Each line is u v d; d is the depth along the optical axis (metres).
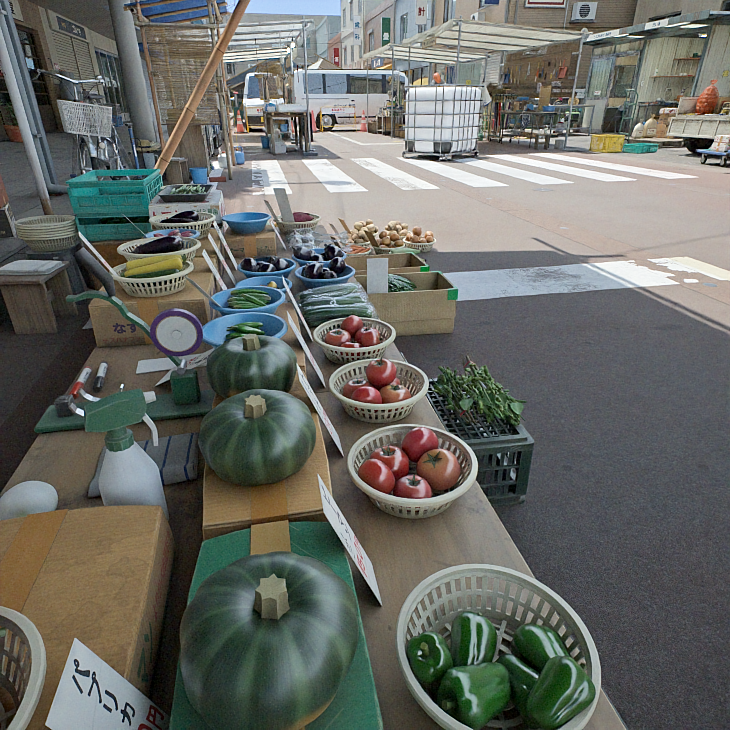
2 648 0.482
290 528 0.657
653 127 11.865
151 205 2.183
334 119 19.044
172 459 0.937
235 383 0.885
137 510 0.693
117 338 1.383
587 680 0.504
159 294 1.379
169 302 1.366
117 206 2.658
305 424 0.731
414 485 0.809
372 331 1.278
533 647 0.564
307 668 0.417
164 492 0.869
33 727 0.454
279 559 0.501
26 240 2.602
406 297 2.262
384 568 0.724
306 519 0.693
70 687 0.425
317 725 0.451
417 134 9.478
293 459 0.711
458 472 0.848
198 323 1.011
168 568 0.690
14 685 0.472
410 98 9.322
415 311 2.298
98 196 2.623
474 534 0.781
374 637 0.632
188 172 7.100
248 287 1.347
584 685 0.500
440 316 2.327
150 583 0.597
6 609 0.486
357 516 0.815
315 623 0.443
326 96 18.655
